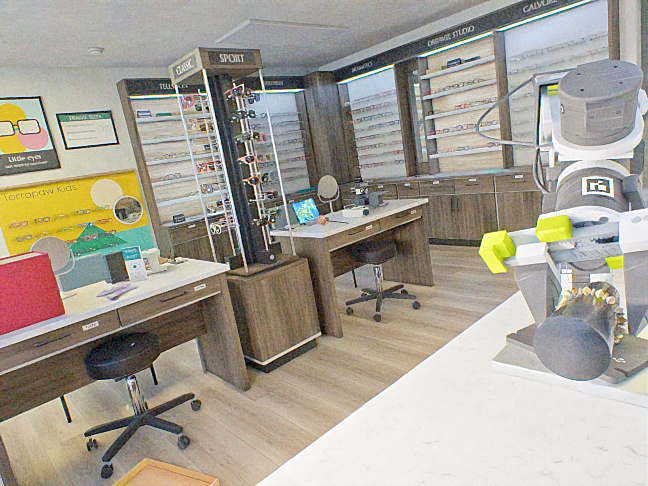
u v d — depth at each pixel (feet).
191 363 9.999
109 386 9.548
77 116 13.920
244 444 6.778
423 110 16.347
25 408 6.905
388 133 17.935
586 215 1.134
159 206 15.191
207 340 9.023
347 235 10.006
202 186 8.524
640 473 1.477
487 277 12.327
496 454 1.666
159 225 15.208
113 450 6.610
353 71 18.145
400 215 11.264
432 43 15.286
